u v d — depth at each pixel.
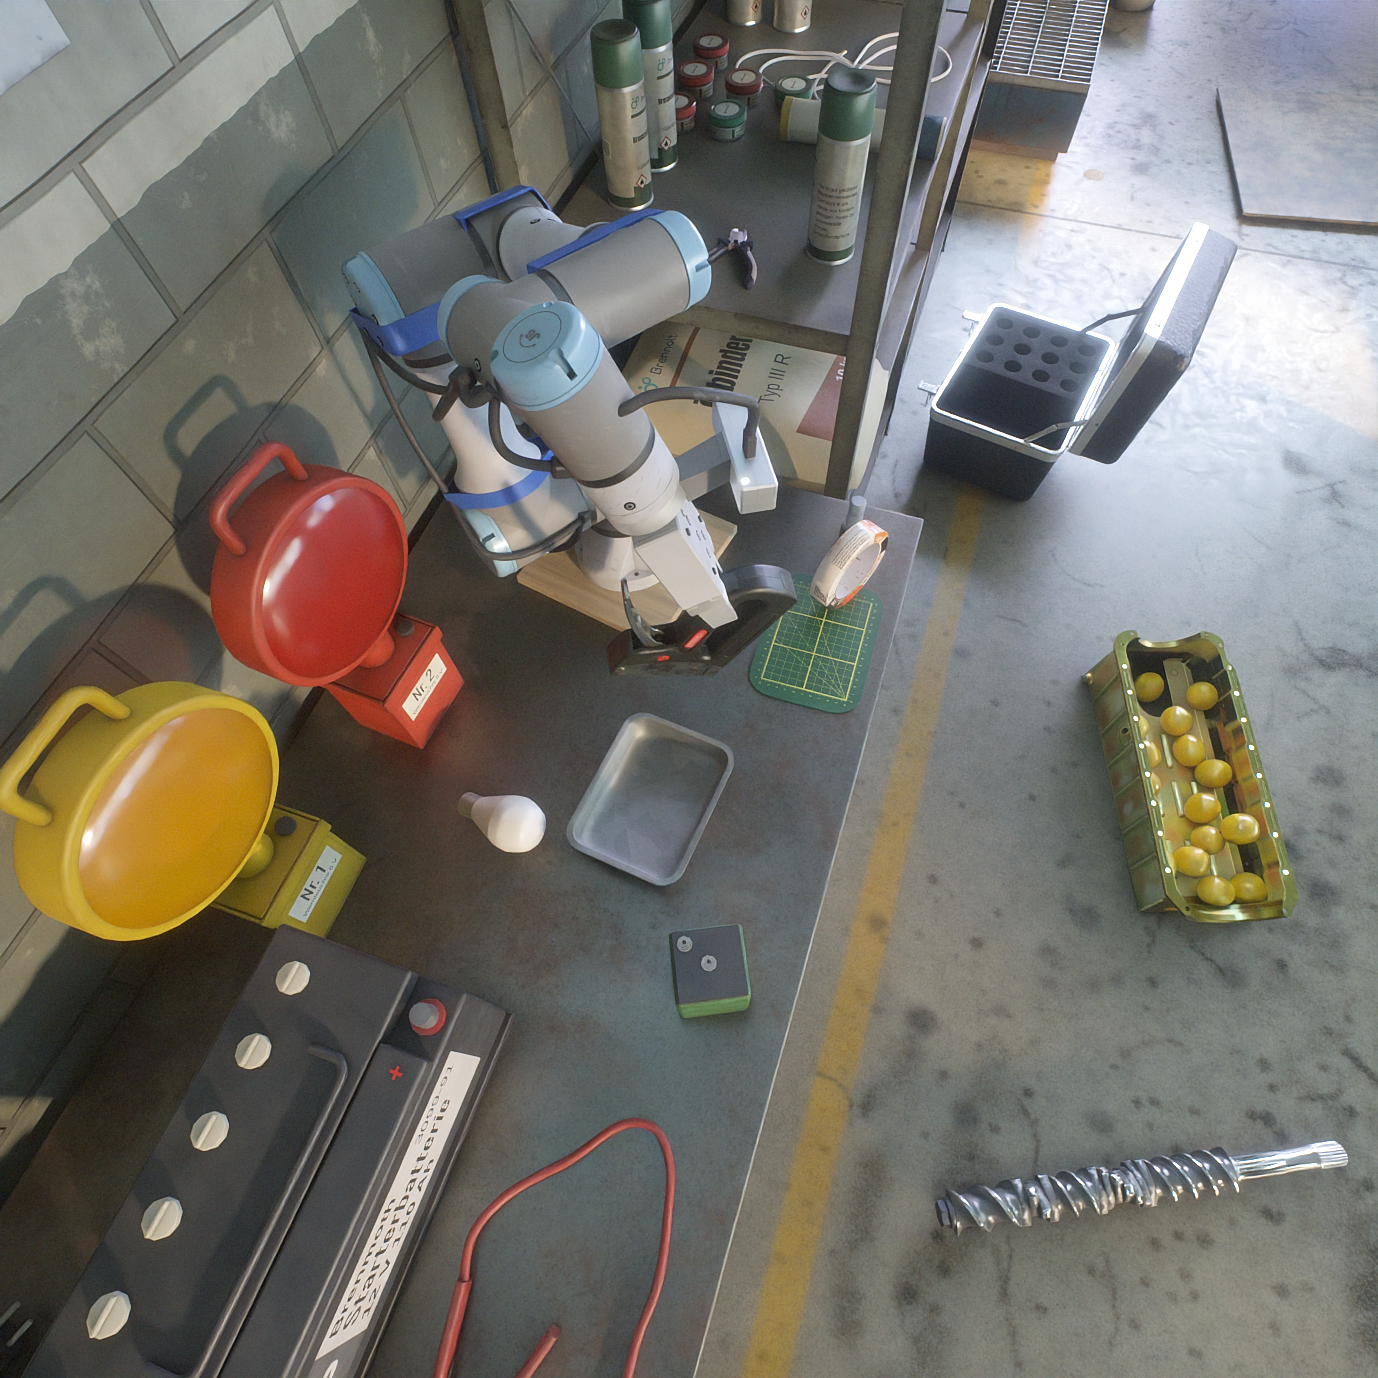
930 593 2.016
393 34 0.796
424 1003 0.618
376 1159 0.570
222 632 0.651
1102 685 1.811
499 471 0.771
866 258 0.929
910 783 1.780
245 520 0.627
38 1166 0.722
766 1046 0.757
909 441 2.259
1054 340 2.173
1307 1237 1.374
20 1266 0.687
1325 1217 1.386
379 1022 0.613
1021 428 2.188
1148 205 2.755
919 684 1.896
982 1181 1.421
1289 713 1.840
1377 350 2.395
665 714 0.924
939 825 1.733
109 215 0.584
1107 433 1.840
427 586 1.016
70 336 0.581
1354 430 2.246
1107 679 1.787
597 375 0.453
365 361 0.889
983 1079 1.498
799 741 0.905
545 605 0.998
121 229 0.595
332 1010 0.618
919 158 1.199
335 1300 0.556
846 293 1.068
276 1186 0.563
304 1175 0.566
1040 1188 1.370
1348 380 2.339
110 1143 0.729
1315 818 1.721
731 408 0.560
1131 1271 1.356
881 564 1.017
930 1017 1.552
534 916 0.819
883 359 1.626
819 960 1.607
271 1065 0.600
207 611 0.772
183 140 0.621
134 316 0.622
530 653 0.966
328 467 0.692
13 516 0.577
